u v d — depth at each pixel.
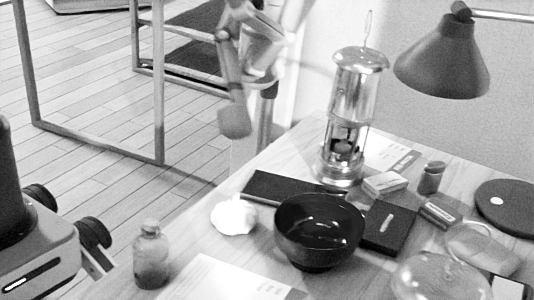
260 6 0.575
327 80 1.486
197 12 2.563
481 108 1.363
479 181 1.016
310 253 0.708
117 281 0.700
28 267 1.080
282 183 0.902
